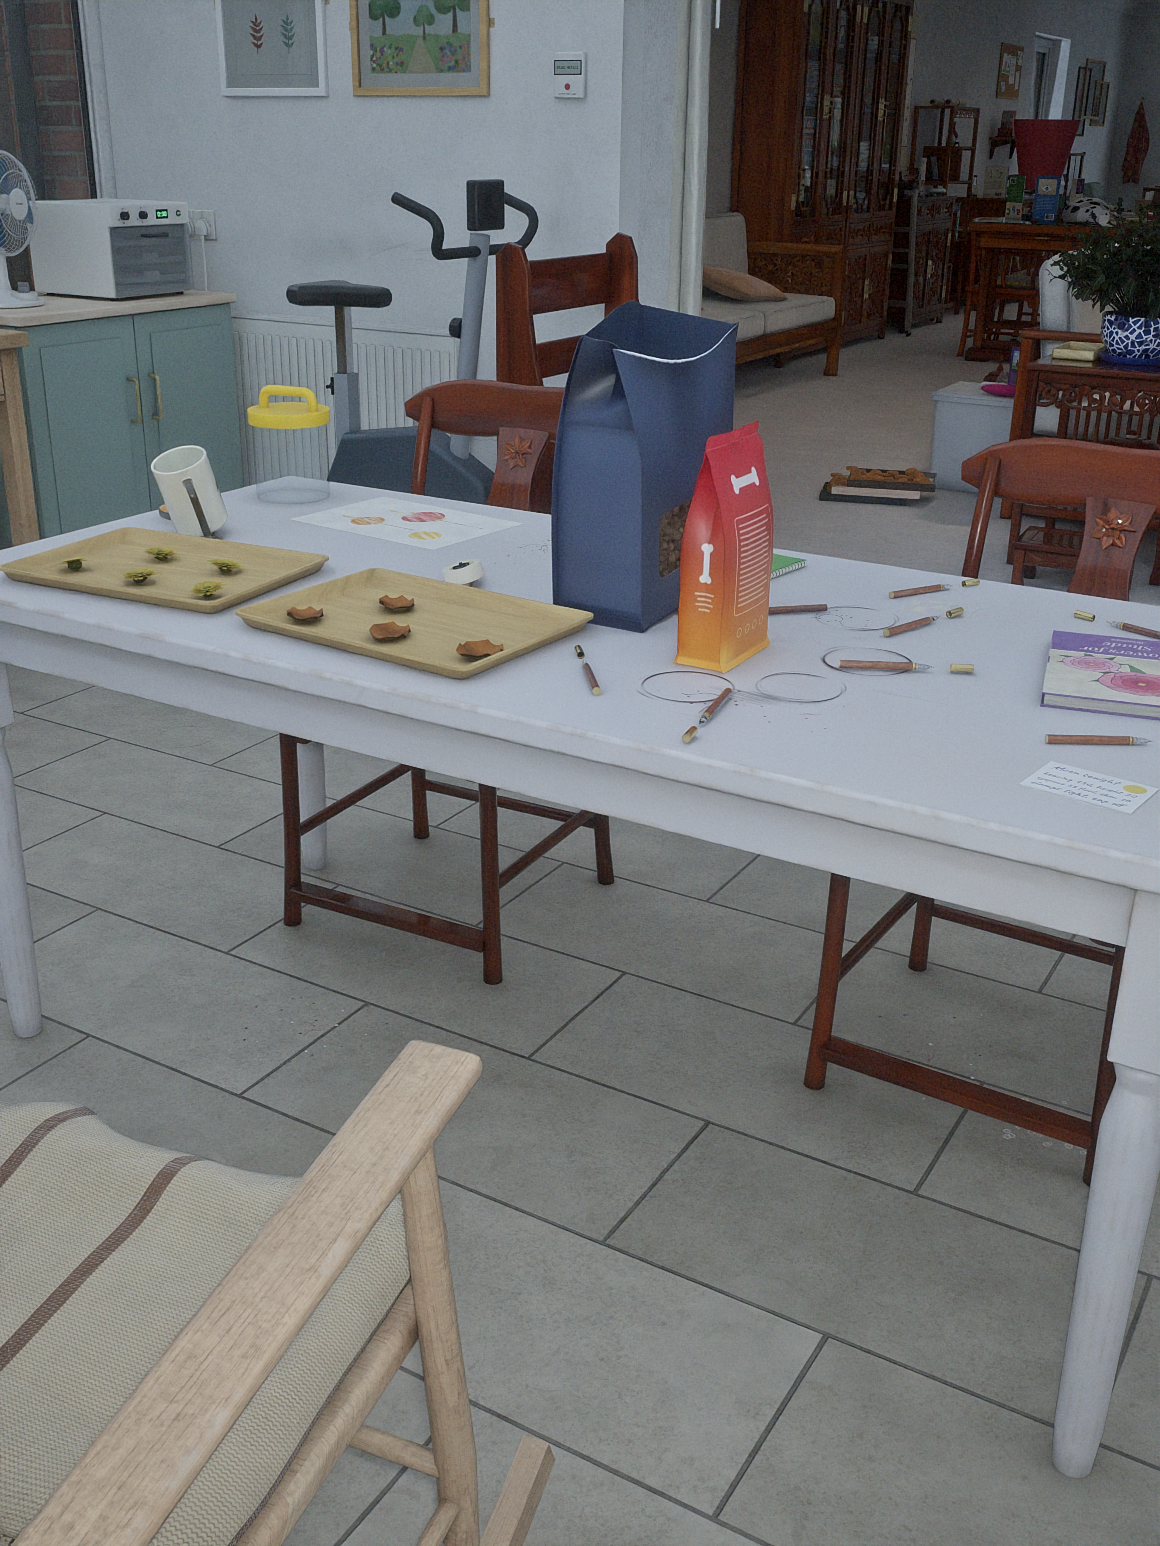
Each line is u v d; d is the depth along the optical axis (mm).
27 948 2275
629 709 1607
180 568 2095
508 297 3659
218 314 4606
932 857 1439
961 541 5268
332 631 1840
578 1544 1501
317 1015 2394
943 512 5674
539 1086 2223
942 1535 1516
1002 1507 1548
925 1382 1703
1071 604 1991
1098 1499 1559
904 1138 2118
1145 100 16163
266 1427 1048
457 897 2769
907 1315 1799
